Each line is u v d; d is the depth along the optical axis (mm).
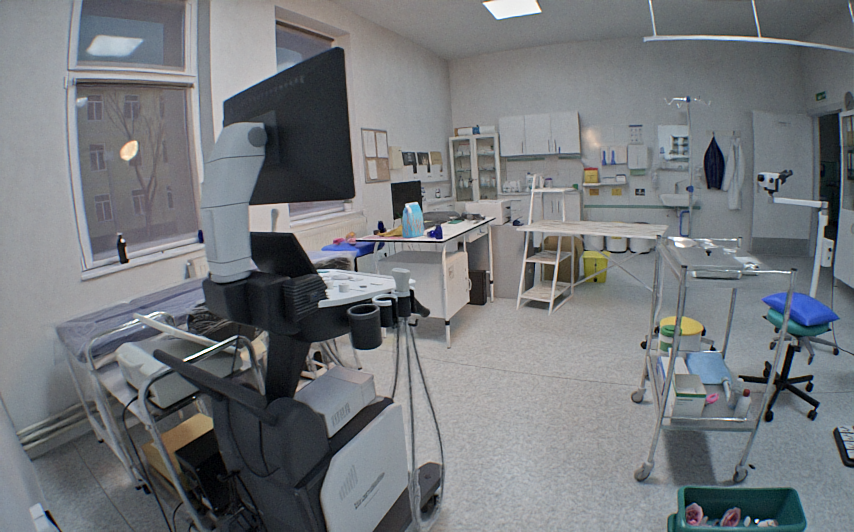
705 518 953
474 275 3522
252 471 785
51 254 1522
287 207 3174
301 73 748
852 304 2238
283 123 794
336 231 3577
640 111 4819
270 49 2835
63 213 1577
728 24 3500
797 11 2532
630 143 4993
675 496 1143
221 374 1110
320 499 825
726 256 1140
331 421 963
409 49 4872
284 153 812
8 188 1264
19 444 1152
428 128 5455
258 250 943
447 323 2692
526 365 2383
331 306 833
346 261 2238
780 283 933
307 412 818
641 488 1236
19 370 1309
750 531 739
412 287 987
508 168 5965
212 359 1085
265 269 1003
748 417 1100
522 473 1455
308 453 813
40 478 1177
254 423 807
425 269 2712
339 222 3645
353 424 1027
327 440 881
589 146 5292
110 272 1844
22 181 1336
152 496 1281
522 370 2327
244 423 824
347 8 3630
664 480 1242
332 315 840
